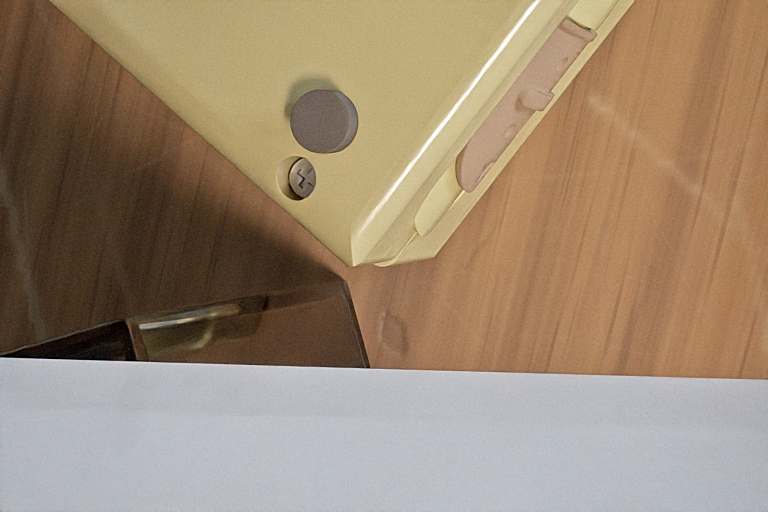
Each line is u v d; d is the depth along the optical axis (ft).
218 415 0.173
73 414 0.172
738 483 0.164
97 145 0.980
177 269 0.968
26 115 0.993
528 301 0.909
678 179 0.882
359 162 0.784
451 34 0.768
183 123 0.963
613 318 0.895
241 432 0.170
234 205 0.956
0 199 1.000
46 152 0.990
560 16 0.778
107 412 0.173
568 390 0.184
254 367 0.189
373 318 0.935
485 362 0.917
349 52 0.783
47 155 0.990
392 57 0.777
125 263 0.978
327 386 0.183
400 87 0.776
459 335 0.921
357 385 0.184
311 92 0.777
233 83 0.800
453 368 0.922
